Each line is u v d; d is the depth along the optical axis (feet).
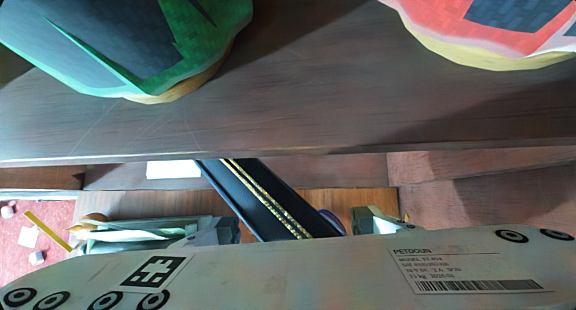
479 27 0.218
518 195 0.593
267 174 0.486
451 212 0.919
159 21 0.225
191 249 0.287
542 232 0.255
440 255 0.232
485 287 0.189
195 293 0.211
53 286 0.237
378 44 0.295
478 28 0.219
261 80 0.318
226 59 0.336
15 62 0.425
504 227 0.276
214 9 0.258
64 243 1.960
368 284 0.204
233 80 0.326
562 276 0.194
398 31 0.293
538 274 0.199
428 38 0.271
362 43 0.300
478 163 0.649
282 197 0.441
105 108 0.362
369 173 1.671
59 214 5.145
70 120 0.371
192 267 0.249
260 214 0.425
